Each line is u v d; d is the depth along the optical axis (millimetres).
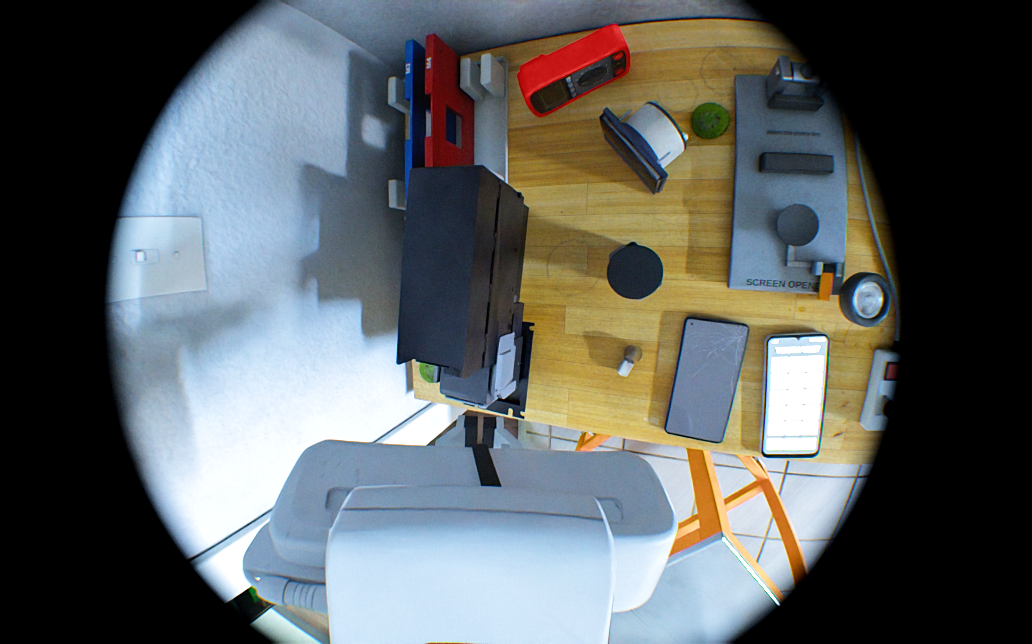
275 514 141
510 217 373
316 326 440
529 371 483
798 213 337
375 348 547
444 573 65
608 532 72
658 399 458
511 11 389
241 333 347
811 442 382
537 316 504
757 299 395
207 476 312
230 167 319
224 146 309
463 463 186
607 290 461
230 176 320
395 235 572
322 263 442
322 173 427
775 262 366
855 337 355
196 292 301
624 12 379
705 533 445
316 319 439
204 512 305
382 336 560
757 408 411
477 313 327
